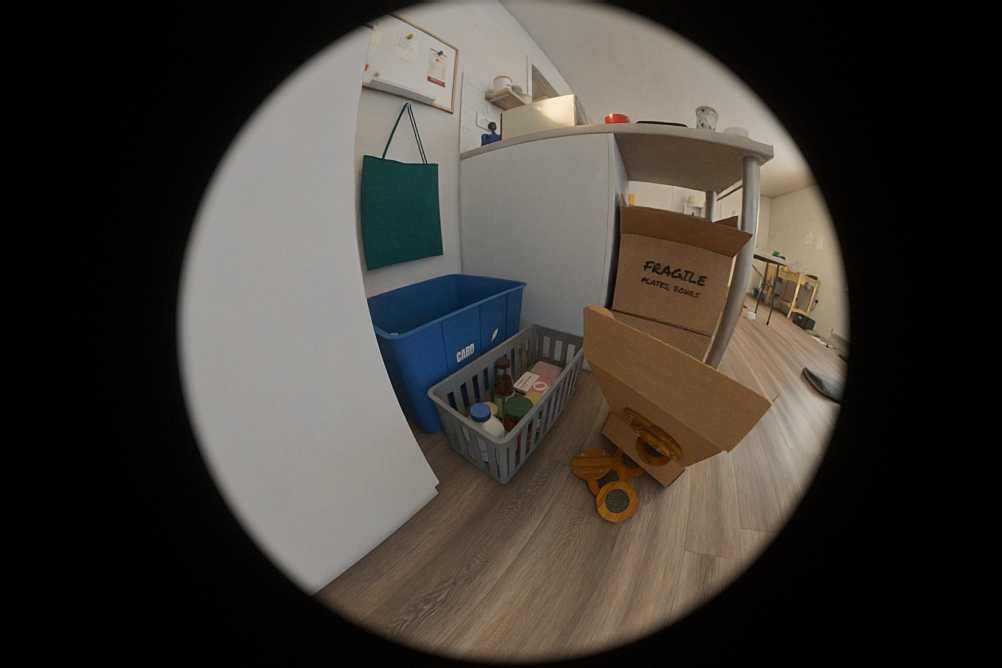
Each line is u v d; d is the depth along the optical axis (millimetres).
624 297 653
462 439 417
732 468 313
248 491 53
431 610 135
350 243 124
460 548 261
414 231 684
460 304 958
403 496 214
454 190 821
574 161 547
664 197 3557
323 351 123
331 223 106
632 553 223
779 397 464
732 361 784
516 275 841
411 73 385
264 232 66
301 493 96
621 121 415
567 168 570
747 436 381
